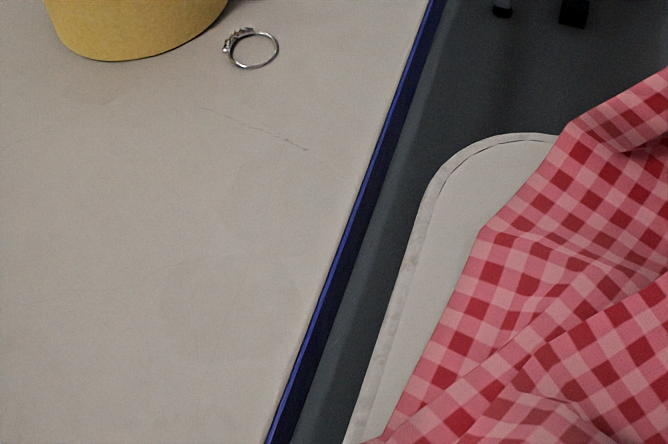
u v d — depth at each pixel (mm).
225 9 298
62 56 290
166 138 260
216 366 210
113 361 213
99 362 213
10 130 269
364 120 259
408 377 205
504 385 182
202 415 202
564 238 221
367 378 206
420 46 288
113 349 215
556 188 235
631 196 230
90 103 273
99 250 235
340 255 230
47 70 286
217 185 247
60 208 246
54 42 295
